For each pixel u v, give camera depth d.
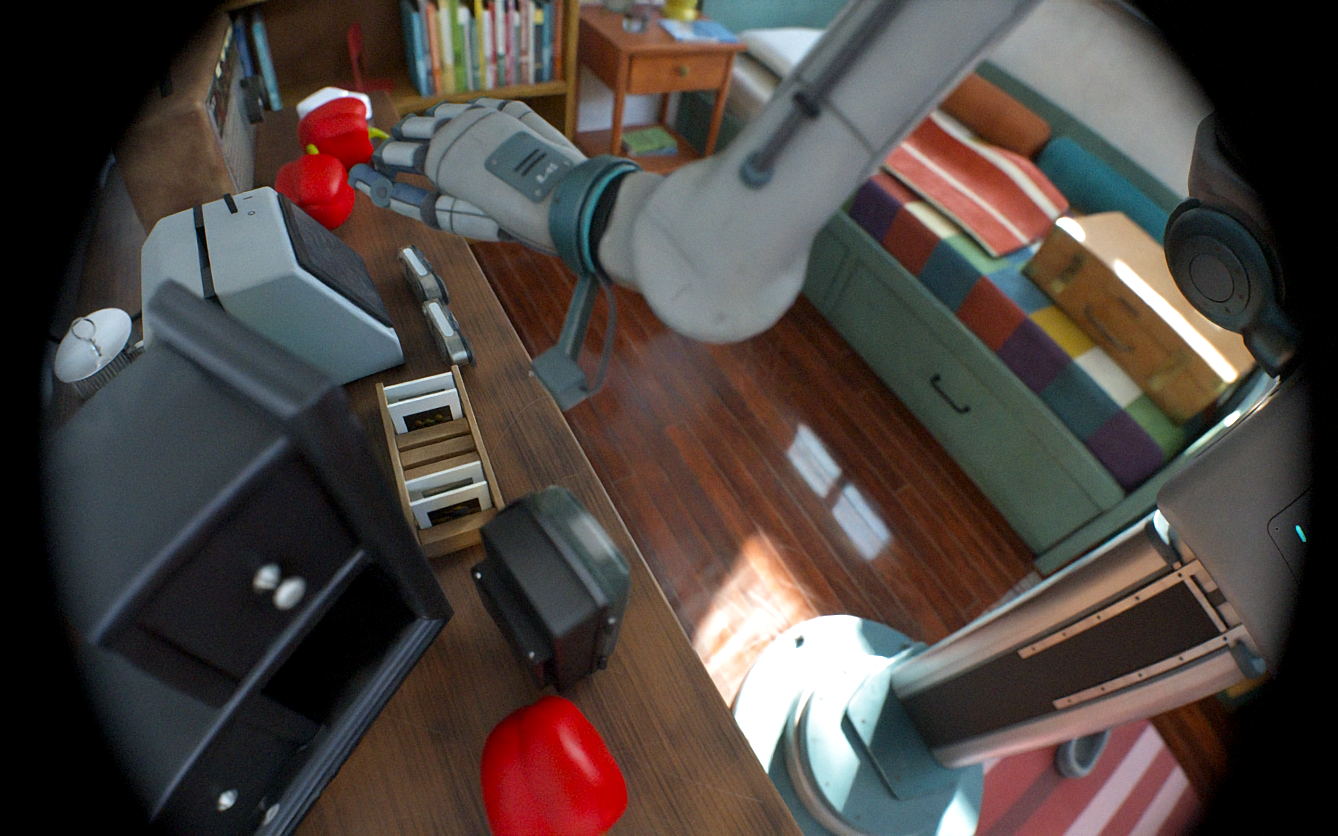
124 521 0.163
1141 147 1.573
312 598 0.252
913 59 0.176
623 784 0.291
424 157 0.294
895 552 1.383
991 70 1.851
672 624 0.395
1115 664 0.602
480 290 0.551
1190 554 0.501
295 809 0.280
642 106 2.027
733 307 0.246
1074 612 0.639
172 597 0.174
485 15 1.289
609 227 0.270
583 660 0.321
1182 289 0.332
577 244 0.277
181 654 0.186
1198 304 0.321
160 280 0.336
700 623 1.201
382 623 0.343
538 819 0.260
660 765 0.342
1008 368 1.347
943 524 1.456
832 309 1.785
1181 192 1.518
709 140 1.857
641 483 1.374
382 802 0.303
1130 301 1.159
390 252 0.563
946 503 1.497
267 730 0.255
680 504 1.359
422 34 1.250
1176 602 0.520
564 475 0.448
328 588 0.257
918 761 0.951
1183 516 0.344
